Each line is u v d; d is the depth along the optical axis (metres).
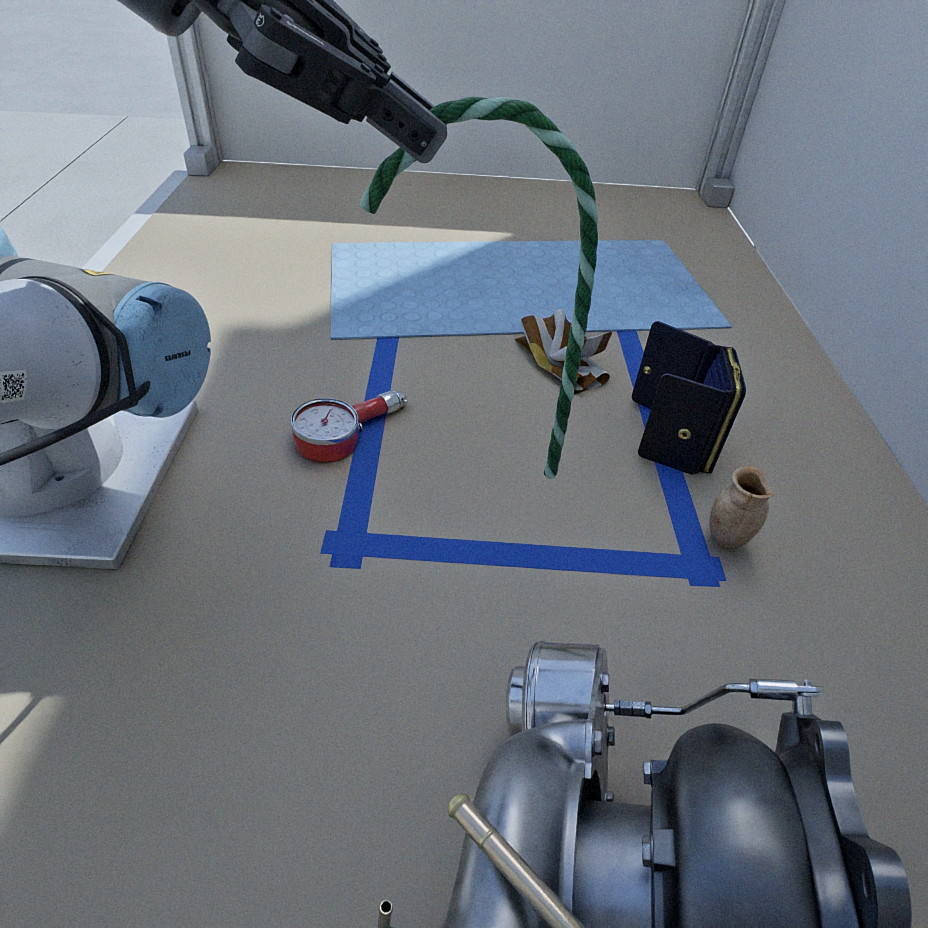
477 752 0.427
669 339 0.642
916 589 0.543
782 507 0.604
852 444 0.676
